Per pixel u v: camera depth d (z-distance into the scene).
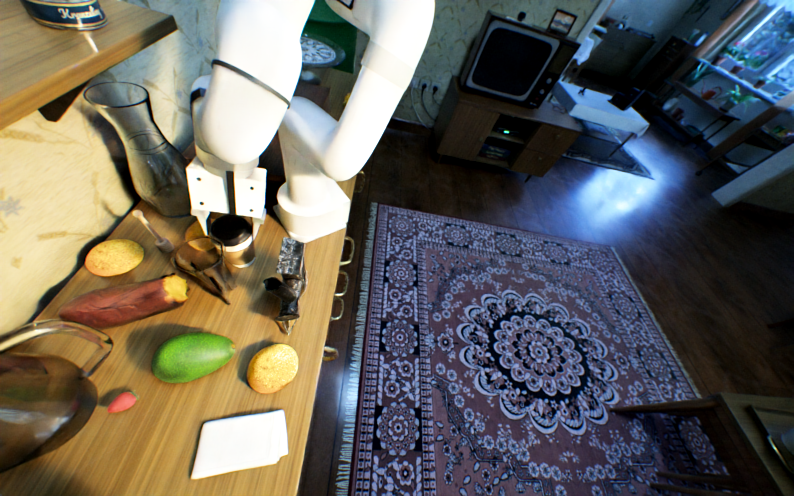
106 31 0.318
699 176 3.663
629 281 2.039
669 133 4.516
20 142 0.366
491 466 1.135
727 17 4.382
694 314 1.993
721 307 2.112
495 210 2.191
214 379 0.408
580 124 3.308
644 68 5.250
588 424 1.331
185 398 0.387
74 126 0.430
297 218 0.544
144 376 0.391
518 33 1.682
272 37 0.258
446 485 1.063
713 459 1.369
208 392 0.397
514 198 2.354
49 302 0.436
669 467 1.297
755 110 3.892
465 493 1.061
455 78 2.113
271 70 0.271
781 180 2.945
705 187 3.482
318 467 1.013
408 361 1.314
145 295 0.407
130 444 0.347
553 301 1.750
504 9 1.857
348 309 1.408
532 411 1.307
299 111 0.398
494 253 1.888
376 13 0.294
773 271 2.618
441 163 2.420
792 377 1.840
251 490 0.347
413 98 2.369
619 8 4.962
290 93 0.302
